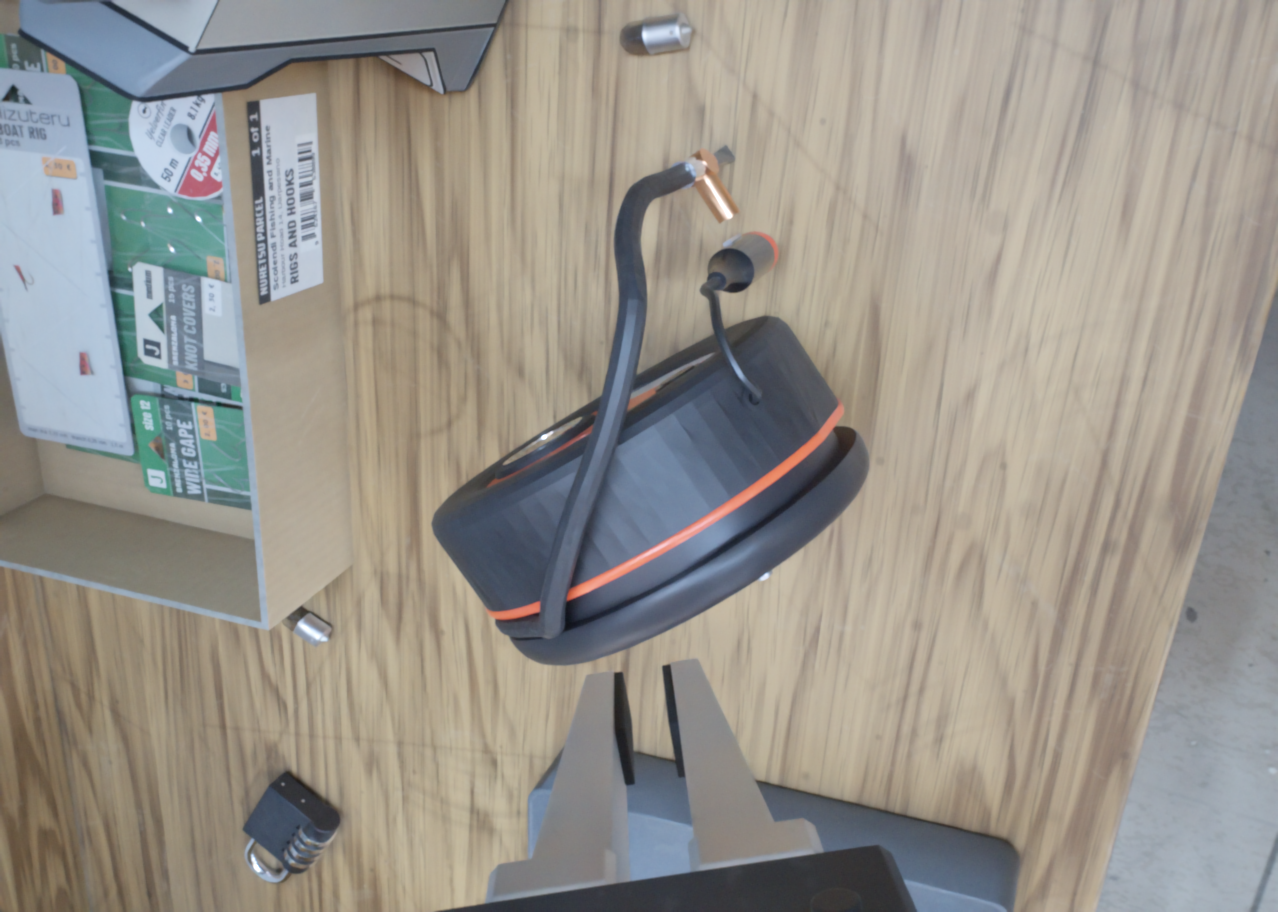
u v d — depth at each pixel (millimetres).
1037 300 569
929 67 545
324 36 466
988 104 544
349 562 762
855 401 618
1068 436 590
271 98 602
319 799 862
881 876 162
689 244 613
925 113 553
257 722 851
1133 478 588
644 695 734
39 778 911
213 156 640
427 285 672
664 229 615
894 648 666
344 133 652
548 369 668
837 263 593
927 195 567
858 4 545
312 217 652
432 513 732
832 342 609
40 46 409
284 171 622
